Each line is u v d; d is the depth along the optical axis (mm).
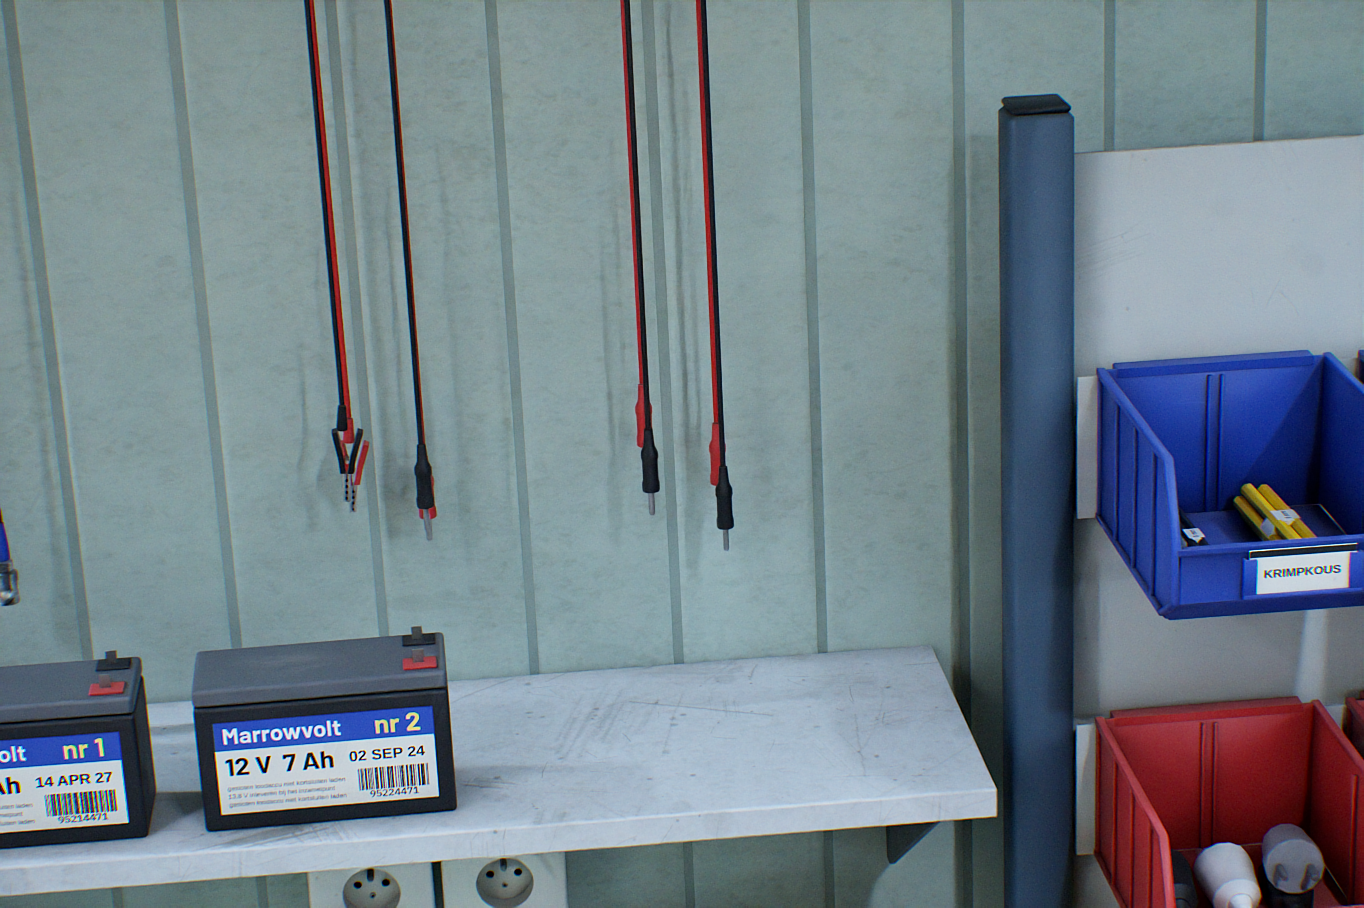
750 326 1877
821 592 1945
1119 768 1805
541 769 1796
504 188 1833
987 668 1974
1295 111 1863
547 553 1916
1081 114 1851
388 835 1718
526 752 1821
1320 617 1878
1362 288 1806
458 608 1923
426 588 1916
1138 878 1788
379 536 1902
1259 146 1769
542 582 1923
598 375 1879
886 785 1753
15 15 1769
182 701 1922
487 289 1853
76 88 1786
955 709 1855
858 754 1797
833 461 1914
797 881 2014
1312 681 1893
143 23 1777
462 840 1721
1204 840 1902
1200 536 1732
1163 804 1890
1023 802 1882
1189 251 1787
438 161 1822
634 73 1816
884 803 1739
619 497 1908
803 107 1833
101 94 1789
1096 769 1876
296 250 1833
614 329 1870
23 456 1861
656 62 1815
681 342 1877
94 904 1970
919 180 1856
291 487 1885
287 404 1866
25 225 1812
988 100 1842
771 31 1815
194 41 1784
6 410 1850
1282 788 1894
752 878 2010
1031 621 1840
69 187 1806
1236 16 1839
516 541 1911
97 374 1848
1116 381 1789
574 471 1899
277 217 1825
